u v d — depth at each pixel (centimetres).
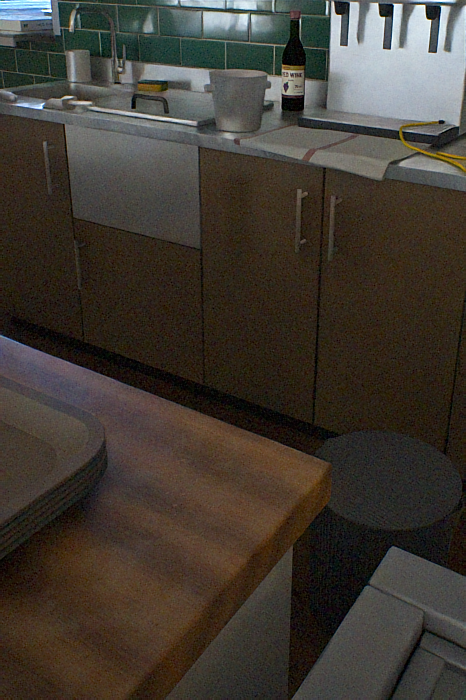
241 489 58.3
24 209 244.7
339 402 200.1
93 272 236.5
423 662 50.4
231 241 201.9
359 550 140.2
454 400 180.7
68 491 53.0
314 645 151.6
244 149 188.2
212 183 198.8
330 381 199.4
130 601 47.7
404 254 174.9
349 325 190.1
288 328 201.2
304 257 190.6
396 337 183.7
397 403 190.0
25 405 61.9
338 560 144.3
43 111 222.9
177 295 219.7
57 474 52.6
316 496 60.0
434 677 49.4
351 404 198.1
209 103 230.0
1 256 259.9
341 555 143.1
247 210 195.5
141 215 216.9
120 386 72.2
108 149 215.3
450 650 51.4
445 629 52.2
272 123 210.1
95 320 243.8
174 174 205.0
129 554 51.5
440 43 192.9
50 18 299.7
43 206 239.1
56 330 256.9
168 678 45.1
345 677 47.3
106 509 55.7
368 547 139.0
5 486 54.1
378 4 187.7
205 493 57.7
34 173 236.1
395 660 48.6
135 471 60.0
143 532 53.6
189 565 50.7
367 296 184.3
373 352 188.8
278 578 60.7
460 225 165.1
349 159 171.7
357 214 178.2
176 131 198.1
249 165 190.4
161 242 216.1
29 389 63.1
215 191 199.2
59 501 52.5
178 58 263.9
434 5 178.8
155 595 48.2
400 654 49.1
